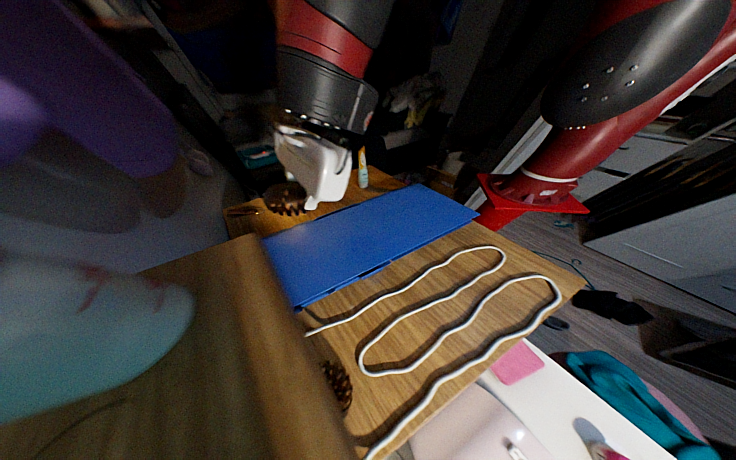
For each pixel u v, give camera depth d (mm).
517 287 305
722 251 845
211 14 1939
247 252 121
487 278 320
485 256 352
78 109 148
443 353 247
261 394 70
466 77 2347
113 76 275
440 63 2487
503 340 249
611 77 196
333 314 292
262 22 2141
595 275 1125
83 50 236
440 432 252
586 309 970
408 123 1612
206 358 79
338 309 297
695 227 864
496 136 1676
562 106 240
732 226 788
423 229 365
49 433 66
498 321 271
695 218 850
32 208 149
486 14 1885
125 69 335
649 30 165
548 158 405
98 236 180
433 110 1576
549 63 1442
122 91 264
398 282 325
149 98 361
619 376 449
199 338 85
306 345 86
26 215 142
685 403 727
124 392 73
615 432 273
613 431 273
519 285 308
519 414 291
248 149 1382
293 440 61
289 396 69
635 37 171
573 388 309
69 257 149
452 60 2357
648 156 975
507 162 1026
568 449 264
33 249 133
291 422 64
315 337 270
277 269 318
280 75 155
